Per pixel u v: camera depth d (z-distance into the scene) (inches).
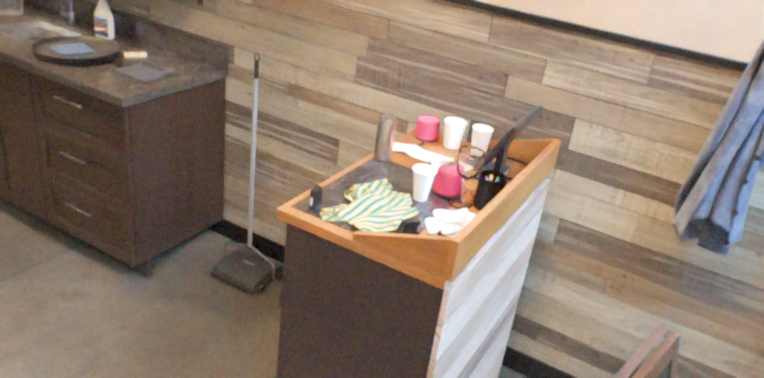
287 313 74.41
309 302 72.00
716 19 78.68
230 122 124.17
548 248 99.63
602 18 85.10
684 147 84.98
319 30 107.15
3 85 117.66
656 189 88.59
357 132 110.12
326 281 69.61
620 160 89.62
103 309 110.86
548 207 97.24
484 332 81.81
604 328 99.31
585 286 98.64
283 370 78.17
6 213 133.08
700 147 84.01
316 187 68.97
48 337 103.35
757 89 72.90
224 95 122.03
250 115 121.02
